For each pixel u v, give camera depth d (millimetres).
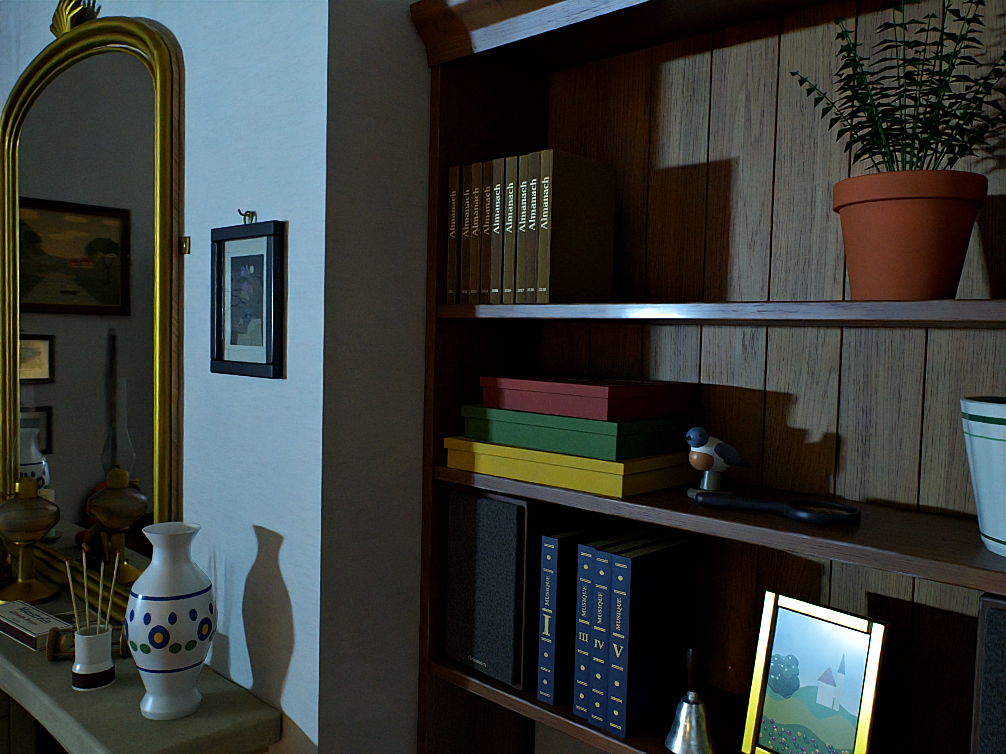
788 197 1171
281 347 1264
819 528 942
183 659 1236
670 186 1301
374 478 1273
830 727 983
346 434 1232
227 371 1349
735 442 1234
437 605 1346
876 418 1095
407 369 1307
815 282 1147
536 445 1200
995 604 797
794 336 1169
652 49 1321
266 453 1307
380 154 1248
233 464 1378
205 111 1418
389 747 1323
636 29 1249
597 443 1122
